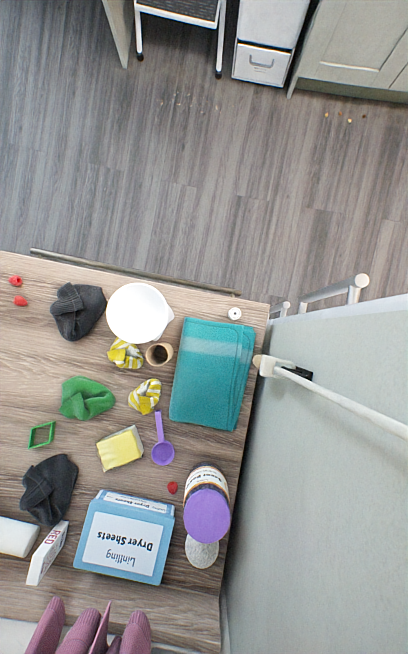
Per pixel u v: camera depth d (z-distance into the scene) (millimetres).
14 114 1642
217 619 650
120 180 1635
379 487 257
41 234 1630
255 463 659
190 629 620
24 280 711
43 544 630
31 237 1629
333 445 340
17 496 702
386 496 248
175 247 1628
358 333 331
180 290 711
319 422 383
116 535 647
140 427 704
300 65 1436
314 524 356
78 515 701
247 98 1643
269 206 1632
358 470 288
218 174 1636
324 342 413
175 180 1635
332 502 324
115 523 647
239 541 684
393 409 255
